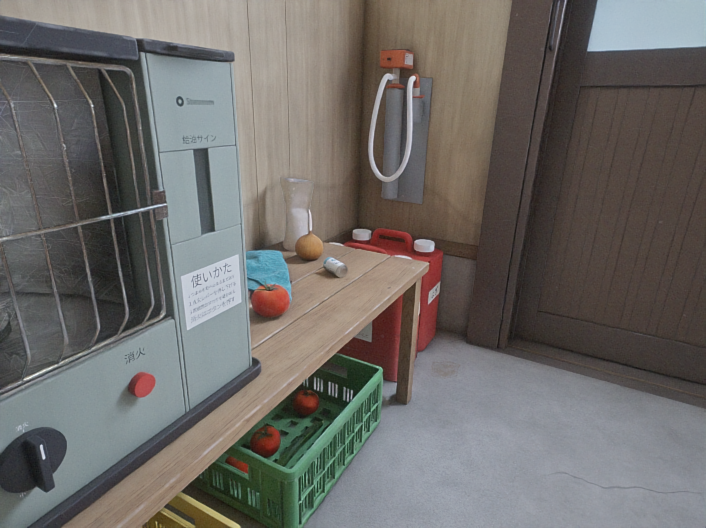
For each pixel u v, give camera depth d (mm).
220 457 1124
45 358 463
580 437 1247
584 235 1527
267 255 1129
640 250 1461
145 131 484
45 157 542
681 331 1474
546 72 1340
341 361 1266
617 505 1045
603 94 1390
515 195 1472
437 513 1005
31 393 425
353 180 1739
